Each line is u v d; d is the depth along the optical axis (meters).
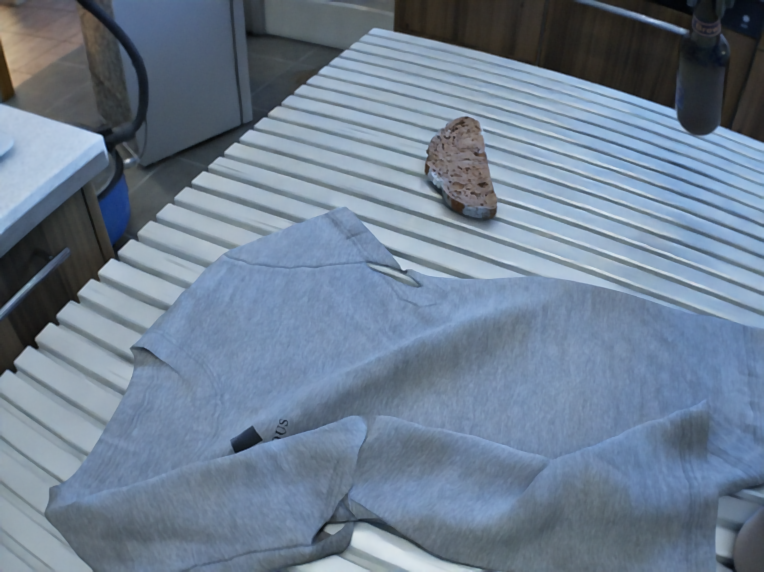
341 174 0.707
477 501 0.434
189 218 0.651
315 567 0.411
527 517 0.411
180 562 0.395
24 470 0.442
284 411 0.474
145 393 0.500
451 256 0.623
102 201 1.643
